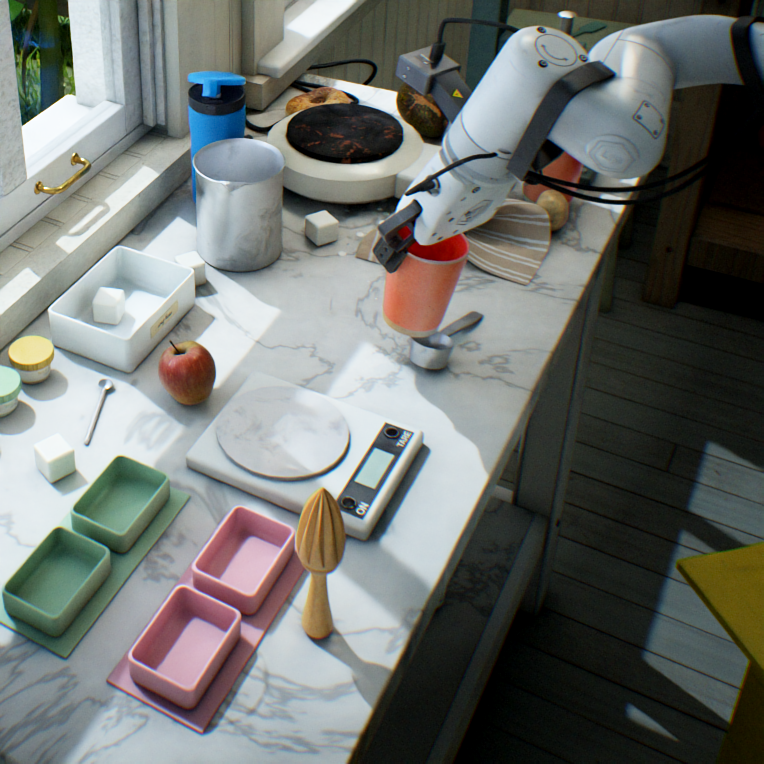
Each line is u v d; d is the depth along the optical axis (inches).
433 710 64.13
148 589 40.87
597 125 37.90
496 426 46.66
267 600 40.01
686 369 100.19
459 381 49.08
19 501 44.84
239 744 35.65
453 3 105.44
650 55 39.35
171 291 55.36
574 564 83.37
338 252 57.75
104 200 59.70
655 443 92.98
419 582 40.38
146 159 63.05
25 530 43.56
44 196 58.24
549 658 76.98
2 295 53.17
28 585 41.05
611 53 39.77
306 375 50.03
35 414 49.02
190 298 54.10
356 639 38.58
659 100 38.23
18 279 54.17
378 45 91.11
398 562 41.18
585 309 67.10
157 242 59.55
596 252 56.36
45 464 45.24
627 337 104.32
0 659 38.80
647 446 92.76
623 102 37.75
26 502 44.77
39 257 55.62
